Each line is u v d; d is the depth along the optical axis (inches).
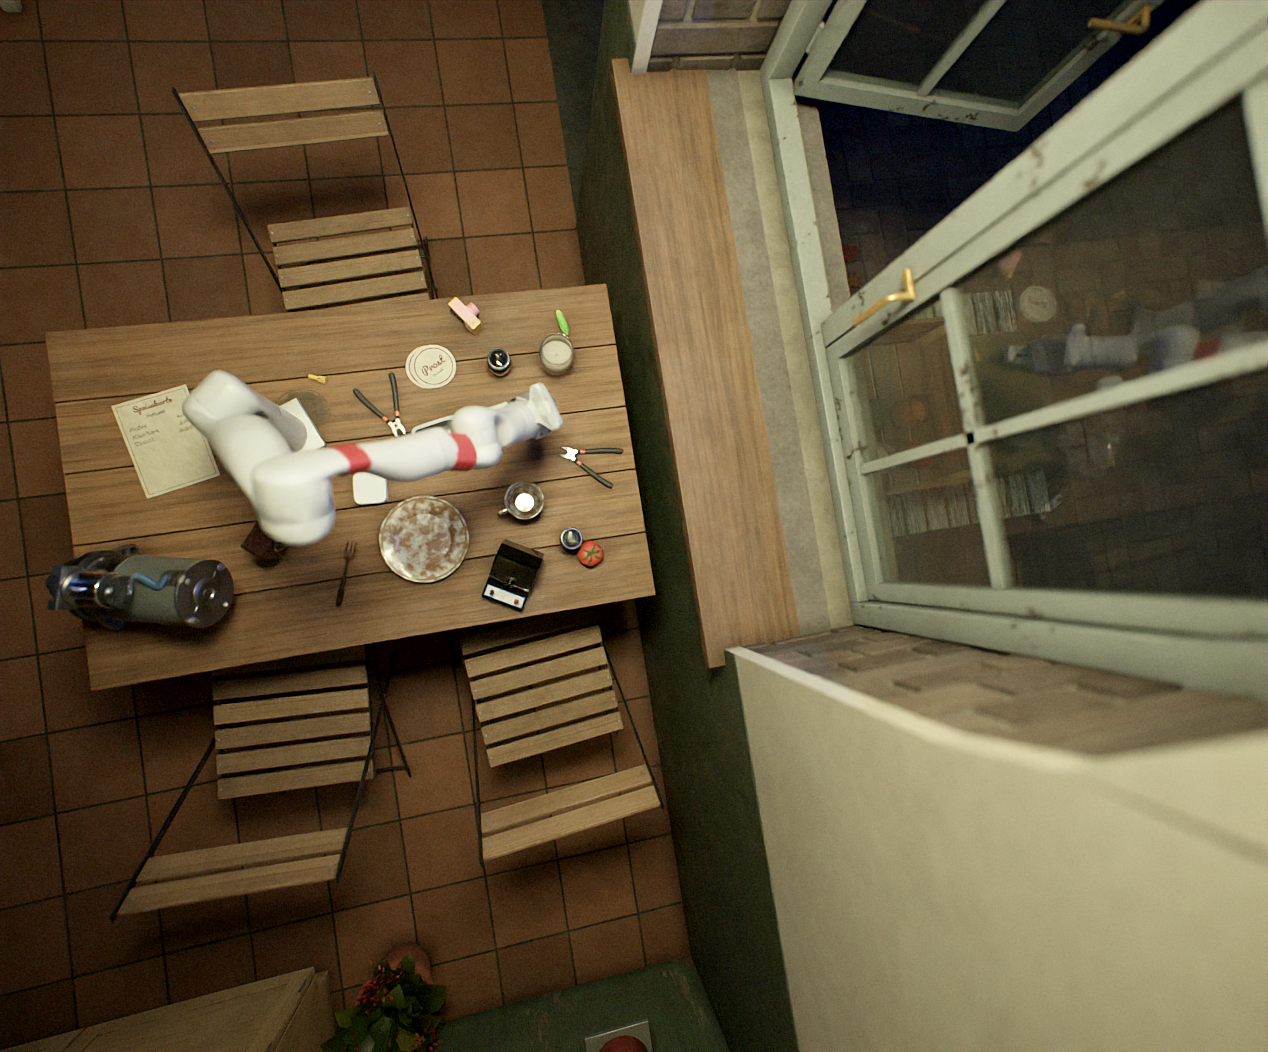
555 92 92.86
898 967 28.94
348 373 57.70
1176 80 23.15
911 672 34.21
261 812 81.16
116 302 82.06
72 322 81.14
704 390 50.24
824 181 53.82
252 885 51.36
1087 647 29.36
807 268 50.92
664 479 60.59
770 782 43.05
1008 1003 21.62
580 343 61.18
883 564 48.23
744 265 51.45
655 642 78.86
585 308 61.46
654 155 50.76
